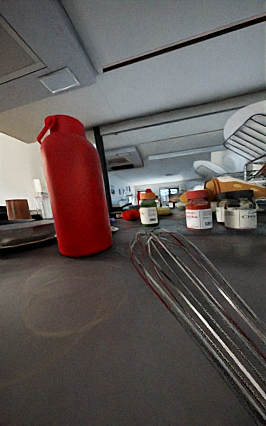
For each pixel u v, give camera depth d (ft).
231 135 1.219
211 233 0.733
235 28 0.984
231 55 1.158
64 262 0.484
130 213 1.402
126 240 0.713
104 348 0.185
